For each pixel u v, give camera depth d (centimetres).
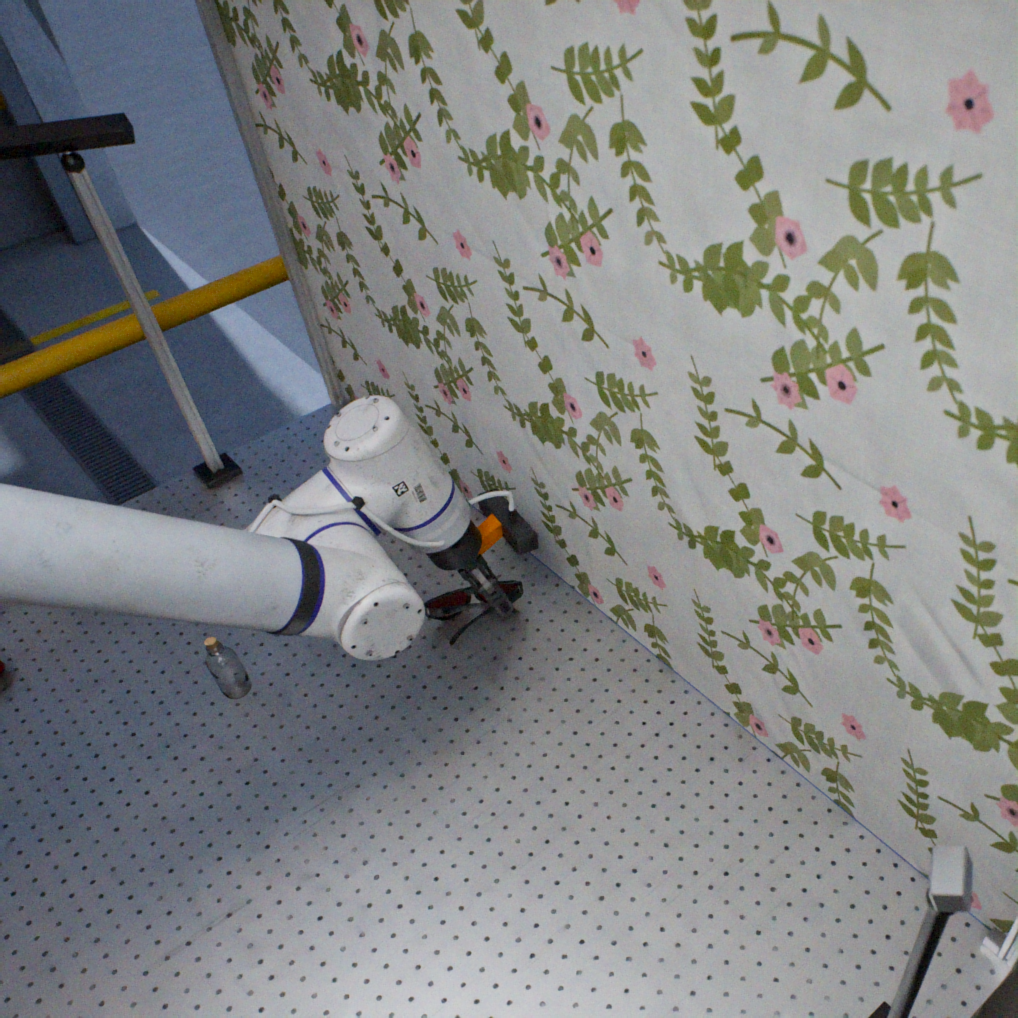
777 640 112.0
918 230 68.8
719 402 96.5
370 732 132.1
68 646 144.2
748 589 110.8
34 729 134.5
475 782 126.3
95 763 130.5
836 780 118.9
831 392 84.0
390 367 155.5
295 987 109.7
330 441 115.2
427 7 97.9
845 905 113.5
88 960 112.6
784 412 89.9
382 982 109.7
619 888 115.9
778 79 70.9
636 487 117.5
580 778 126.1
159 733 133.3
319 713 134.5
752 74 72.4
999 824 98.8
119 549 87.7
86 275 501.3
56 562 84.0
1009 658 84.9
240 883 118.2
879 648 98.2
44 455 405.9
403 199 122.8
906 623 92.9
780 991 107.3
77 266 507.7
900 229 69.9
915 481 82.1
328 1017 107.3
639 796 124.0
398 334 146.2
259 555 98.2
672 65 77.8
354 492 116.4
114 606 89.9
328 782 127.1
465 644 141.6
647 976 109.0
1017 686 86.0
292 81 128.3
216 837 122.5
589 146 90.6
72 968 112.1
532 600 146.7
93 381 439.4
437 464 122.1
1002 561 79.5
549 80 89.9
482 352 128.9
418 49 102.9
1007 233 63.9
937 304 71.0
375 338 153.7
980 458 75.5
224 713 135.1
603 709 133.1
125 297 485.7
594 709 133.1
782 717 120.6
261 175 149.0
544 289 109.4
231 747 131.3
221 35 135.5
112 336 157.6
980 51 58.9
